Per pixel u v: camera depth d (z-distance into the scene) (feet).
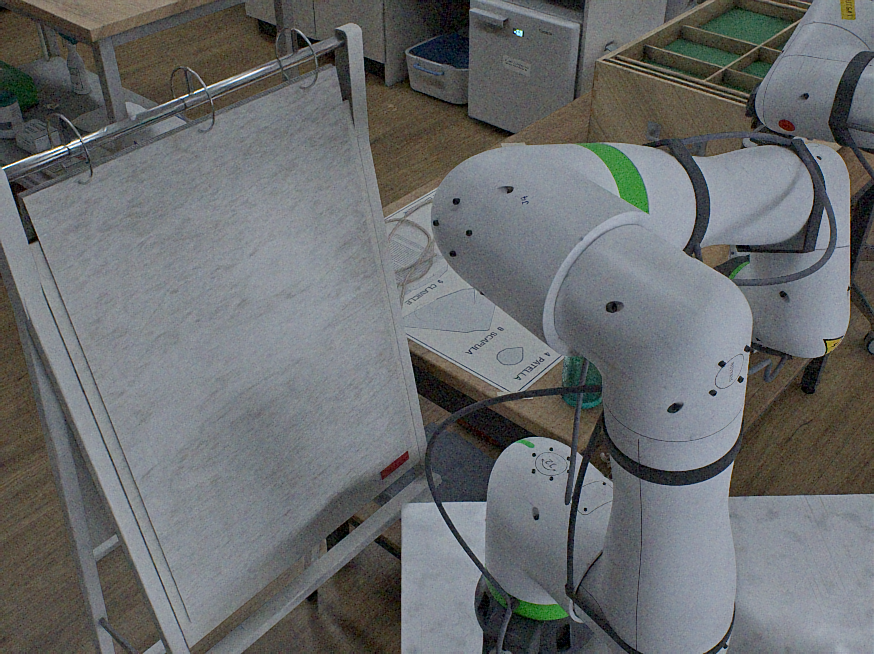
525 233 2.308
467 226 2.442
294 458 4.241
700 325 2.029
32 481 7.801
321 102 3.843
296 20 14.361
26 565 7.139
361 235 4.198
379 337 4.452
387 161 12.027
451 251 2.505
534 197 2.344
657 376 2.098
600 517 3.211
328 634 6.660
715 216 2.912
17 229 3.030
